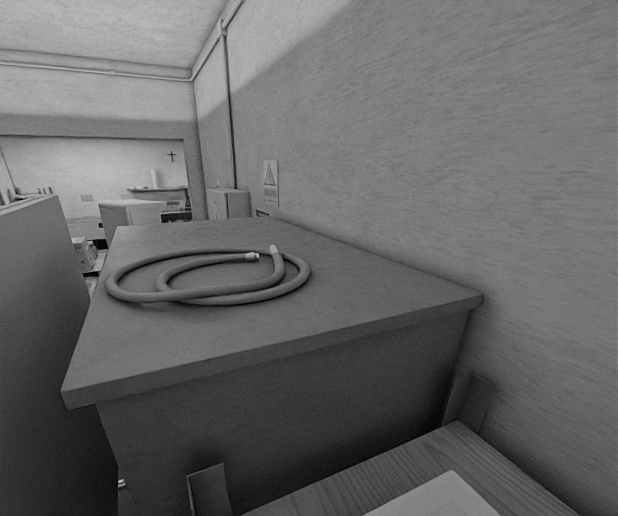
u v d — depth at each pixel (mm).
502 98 394
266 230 904
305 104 831
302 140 883
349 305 411
